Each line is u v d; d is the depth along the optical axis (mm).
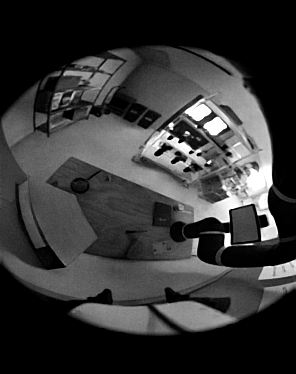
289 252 59
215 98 1595
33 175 684
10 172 291
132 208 613
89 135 1446
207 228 438
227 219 3239
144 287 154
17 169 381
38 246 98
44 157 831
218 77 456
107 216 500
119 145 1789
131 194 655
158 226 657
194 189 2630
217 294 87
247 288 70
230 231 424
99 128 1664
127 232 511
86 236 298
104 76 632
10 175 302
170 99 1943
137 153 1983
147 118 2360
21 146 526
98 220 461
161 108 2295
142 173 1807
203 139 3205
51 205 197
